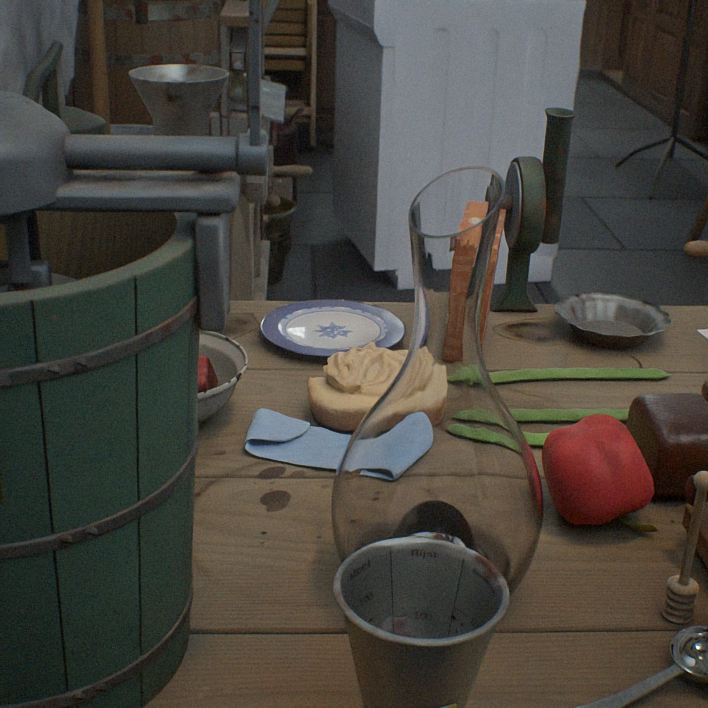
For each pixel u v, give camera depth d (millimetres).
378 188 3214
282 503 821
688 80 5441
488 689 641
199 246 545
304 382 1015
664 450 812
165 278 518
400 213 3264
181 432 576
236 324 1138
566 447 776
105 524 539
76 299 478
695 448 810
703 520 755
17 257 550
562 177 1105
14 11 2470
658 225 4078
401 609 590
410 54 3069
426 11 3028
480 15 3068
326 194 4322
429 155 3211
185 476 591
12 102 525
